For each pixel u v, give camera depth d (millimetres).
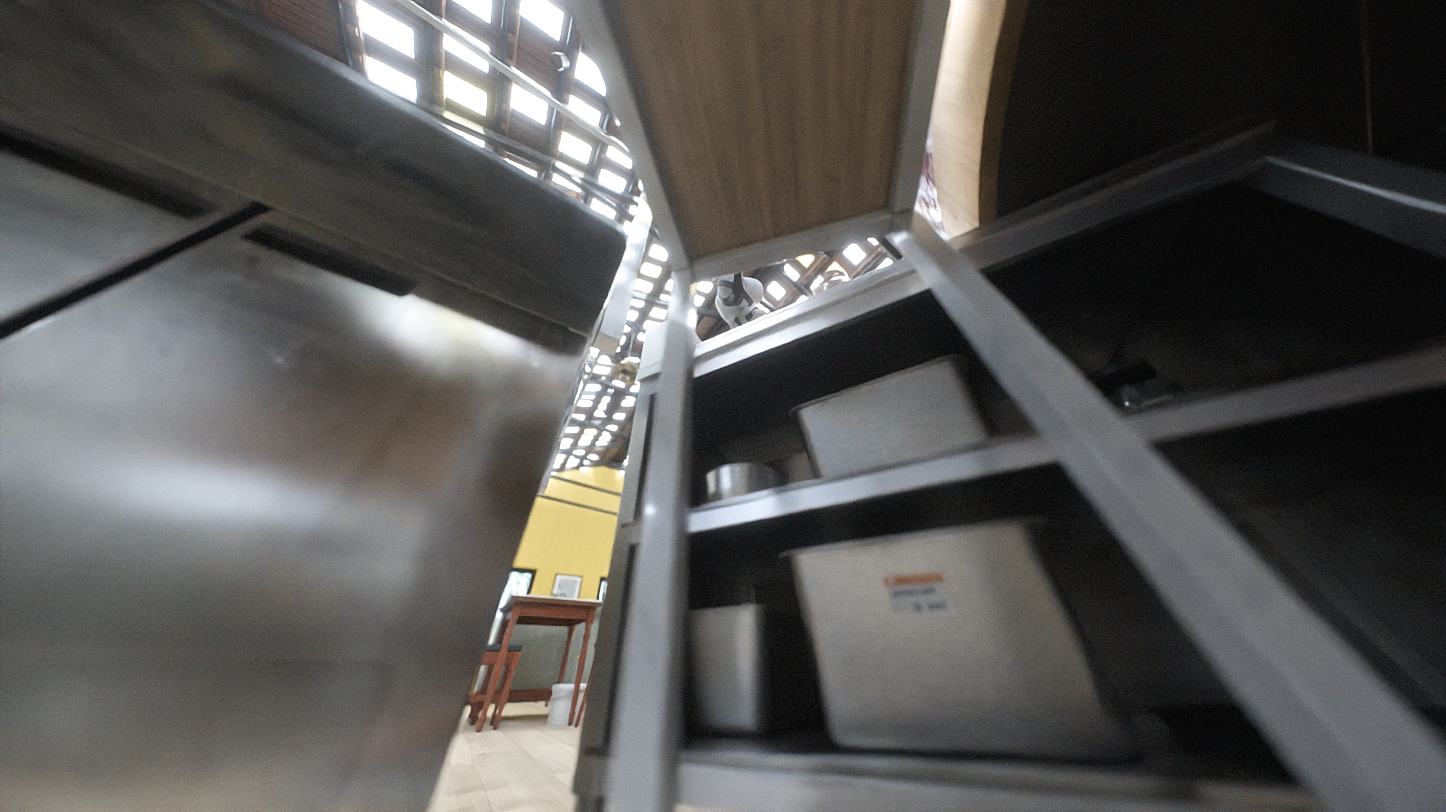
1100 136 542
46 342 299
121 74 424
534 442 480
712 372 735
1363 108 478
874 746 351
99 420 291
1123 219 500
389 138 478
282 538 309
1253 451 422
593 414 5980
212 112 453
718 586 856
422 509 373
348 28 1732
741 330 743
